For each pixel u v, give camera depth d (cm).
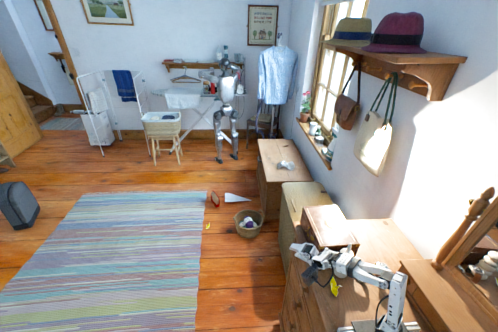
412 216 108.2
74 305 169.1
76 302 170.9
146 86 357.1
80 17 308.8
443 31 92.2
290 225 167.7
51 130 419.8
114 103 367.0
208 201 268.9
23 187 227.4
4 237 219.6
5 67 337.8
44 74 460.8
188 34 325.5
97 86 352.7
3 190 211.3
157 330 156.6
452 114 88.3
